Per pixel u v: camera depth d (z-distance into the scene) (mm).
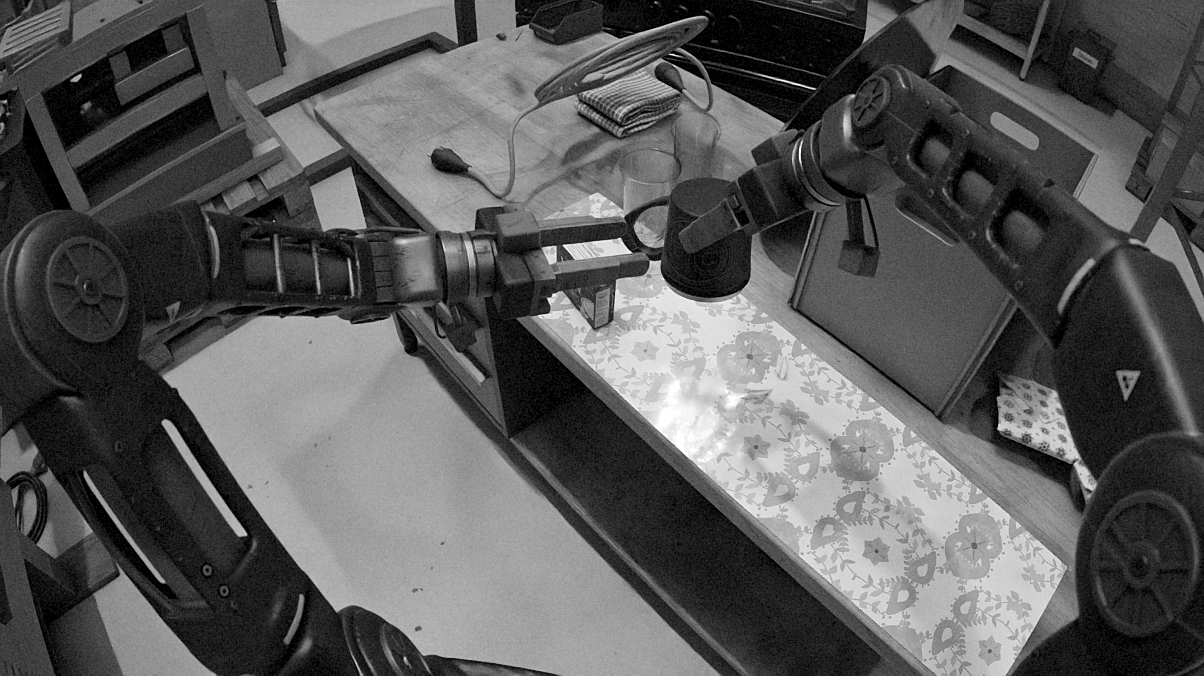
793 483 806
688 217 644
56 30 1192
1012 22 3675
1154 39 3160
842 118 443
